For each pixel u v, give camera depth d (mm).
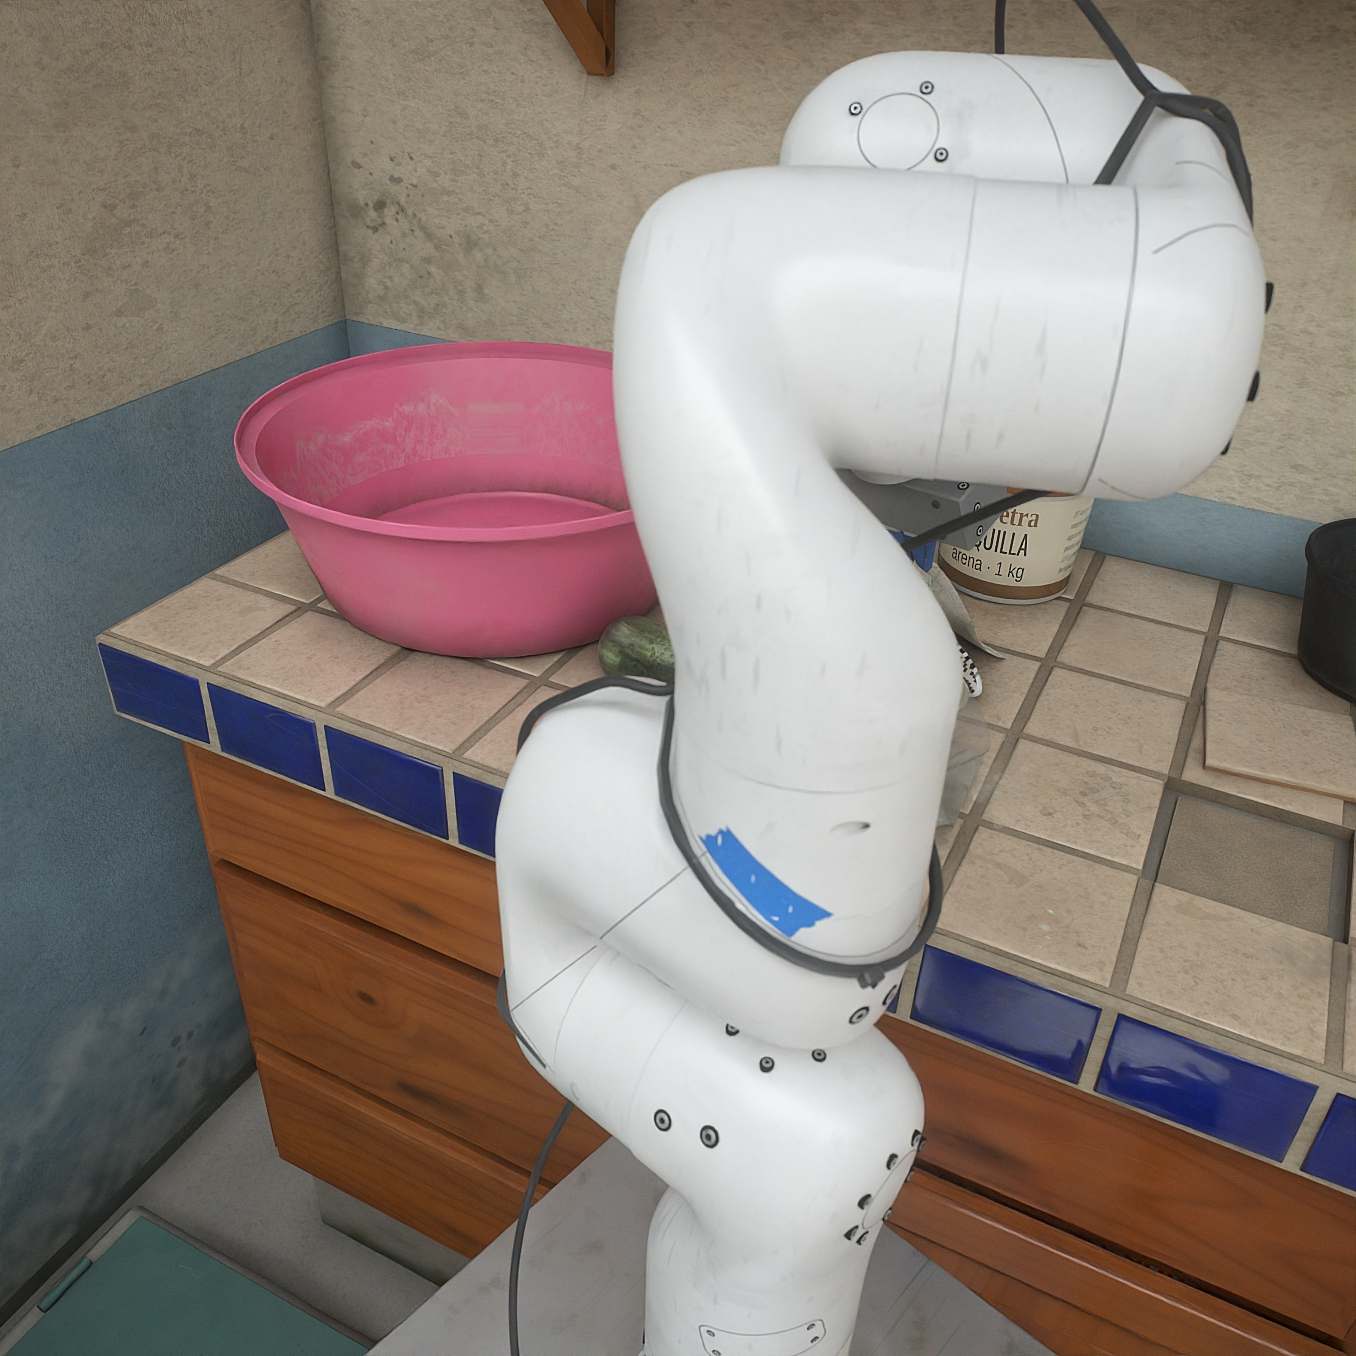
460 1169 1173
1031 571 1040
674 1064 454
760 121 1111
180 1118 1570
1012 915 738
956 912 739
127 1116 1478
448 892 968
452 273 1341
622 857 404
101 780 1295
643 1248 714
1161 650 1005
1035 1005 709
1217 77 938
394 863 982
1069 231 314
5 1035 1273
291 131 1286
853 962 380
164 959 1460
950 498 786
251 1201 1524
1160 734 905
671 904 392
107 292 1140
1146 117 372
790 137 423
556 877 427
